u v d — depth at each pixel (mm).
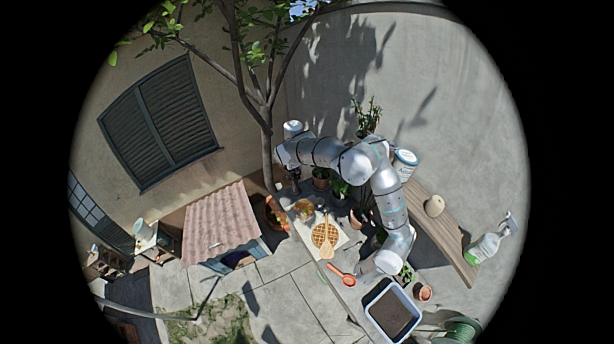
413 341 701
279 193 1211
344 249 858
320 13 464
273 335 1033
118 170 773
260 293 1366
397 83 440
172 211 1511
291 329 1083
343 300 656
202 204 1495
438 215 434
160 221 1460
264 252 1532
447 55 179
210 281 1426
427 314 584
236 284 1428
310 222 1015
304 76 989
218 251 996
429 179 498
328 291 1349
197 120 1156
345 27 447
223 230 1158
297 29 712
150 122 842
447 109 302
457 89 224
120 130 636
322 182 1105
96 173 534
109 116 464
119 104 497
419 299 500
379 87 532
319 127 1163
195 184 1519
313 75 894
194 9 368
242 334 1014
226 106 1193
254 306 1259
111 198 804
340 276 731
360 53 497
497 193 186
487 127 173
